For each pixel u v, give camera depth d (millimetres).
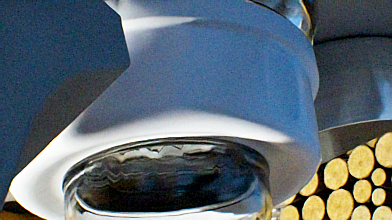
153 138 137
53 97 60
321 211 271
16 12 59
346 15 263
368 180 260
